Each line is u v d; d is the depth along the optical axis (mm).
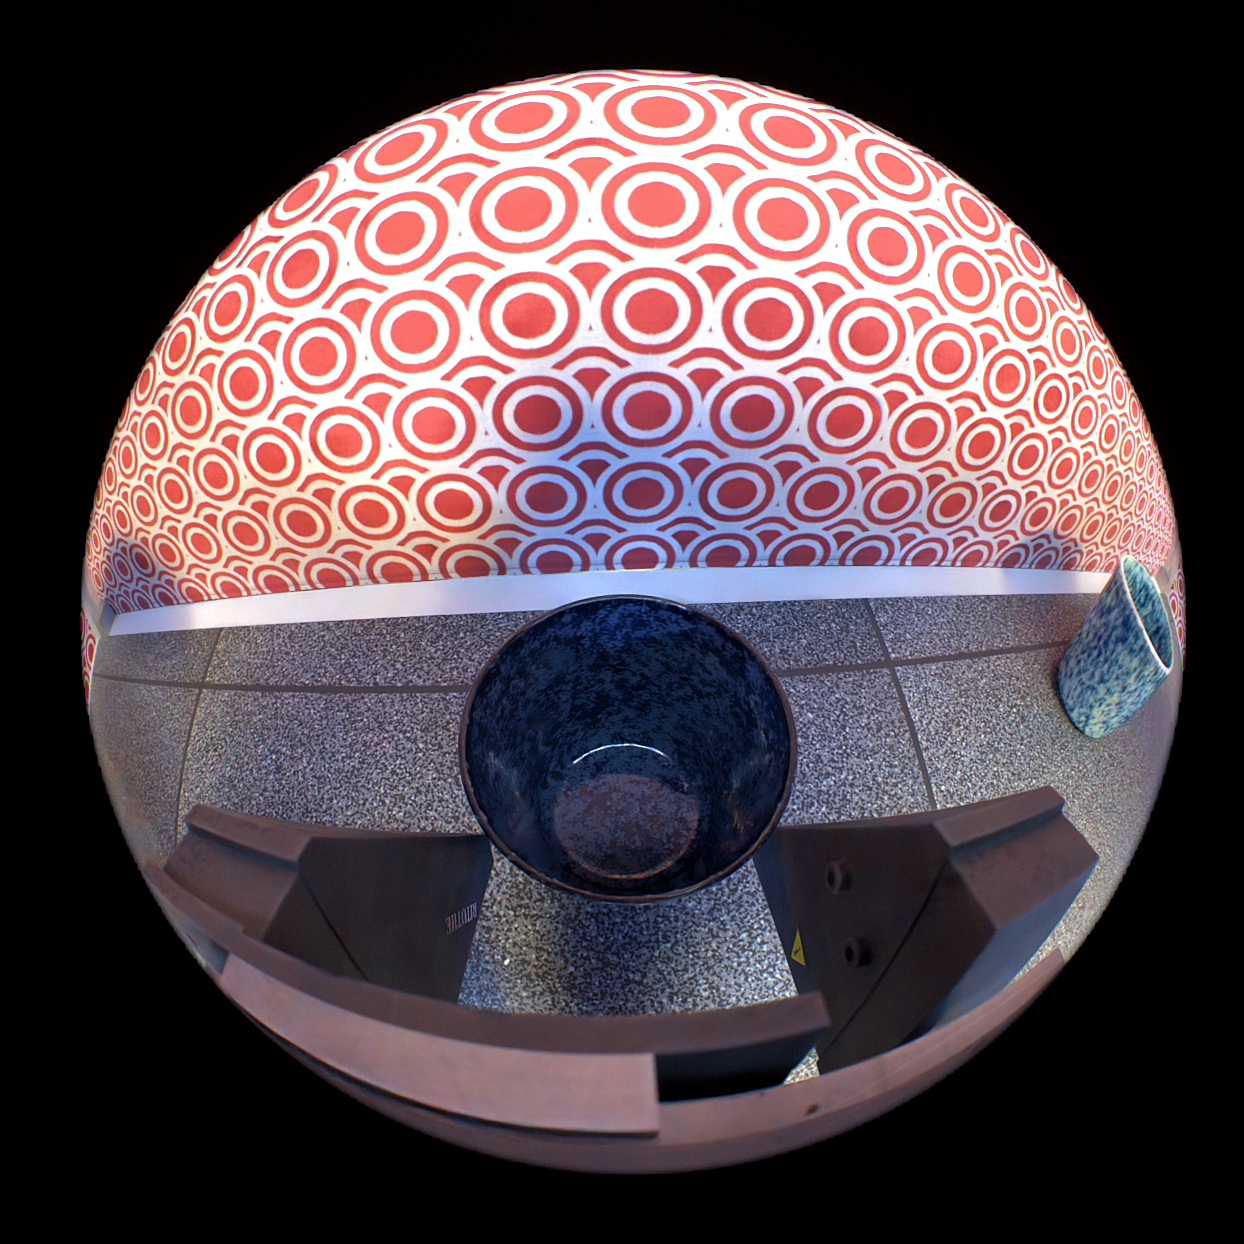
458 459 211
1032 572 297
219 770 189
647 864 178
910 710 227
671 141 103
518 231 131
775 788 126
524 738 168
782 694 134
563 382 186
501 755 150
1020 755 207
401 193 106
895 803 198
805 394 195
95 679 200
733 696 158
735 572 281
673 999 150
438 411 190
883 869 60
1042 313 134
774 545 272
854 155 96
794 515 254
